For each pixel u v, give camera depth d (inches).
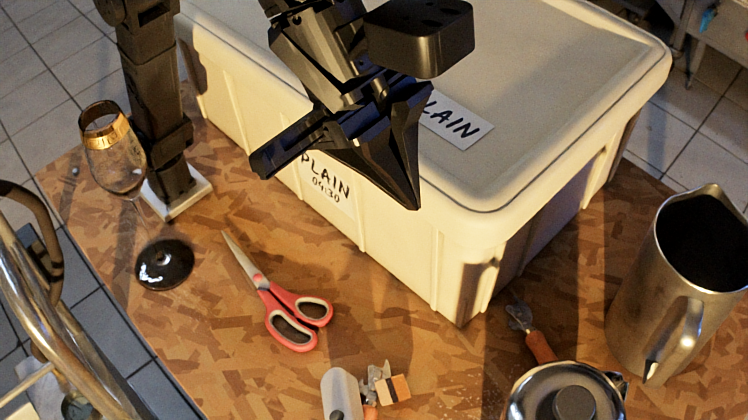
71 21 101.96
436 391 25.80
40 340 19.75
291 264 30.51
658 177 71.60
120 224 32.50
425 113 24.63
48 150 78.58
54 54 94.82
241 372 26.63
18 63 94.18
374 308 28.72
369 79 14.20
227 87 30.95
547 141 22.88
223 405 25.54
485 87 25.70
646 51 26.88
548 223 28.10
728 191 69.65
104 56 92.88
